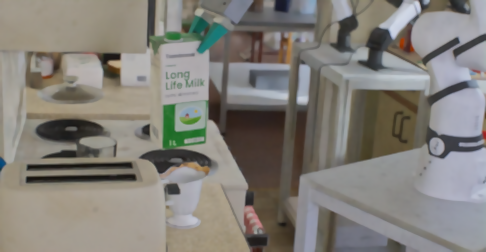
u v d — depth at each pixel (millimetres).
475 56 1561
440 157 1651
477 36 1549
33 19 1599
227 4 1298
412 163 1886
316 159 4309
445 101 1625
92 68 2501
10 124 1775
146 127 2161
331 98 4207
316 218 1772
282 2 5580
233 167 1910
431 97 1655
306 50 3403
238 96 5425
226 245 1439
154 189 1187
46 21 1605
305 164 4478
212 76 6000
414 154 1958
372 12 4126
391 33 3106
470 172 1642
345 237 3262
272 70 5864
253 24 5085
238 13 1304
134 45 1654
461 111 1614
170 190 1247
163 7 3906
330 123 4263
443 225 1517
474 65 1581
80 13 1613
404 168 1845
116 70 2715
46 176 1194
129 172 1230
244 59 7944
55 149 1958
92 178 1213
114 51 1649
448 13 1639
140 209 1176
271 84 5660
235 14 1303
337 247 3267
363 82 2964
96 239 1168
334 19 4082
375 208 1584
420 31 1653
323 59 3222
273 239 3676
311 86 4348
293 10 5740
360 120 3763
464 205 1631
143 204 1177
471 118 1620
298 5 5666
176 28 3949
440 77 1629
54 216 1143
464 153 1640
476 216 1574
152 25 1662
